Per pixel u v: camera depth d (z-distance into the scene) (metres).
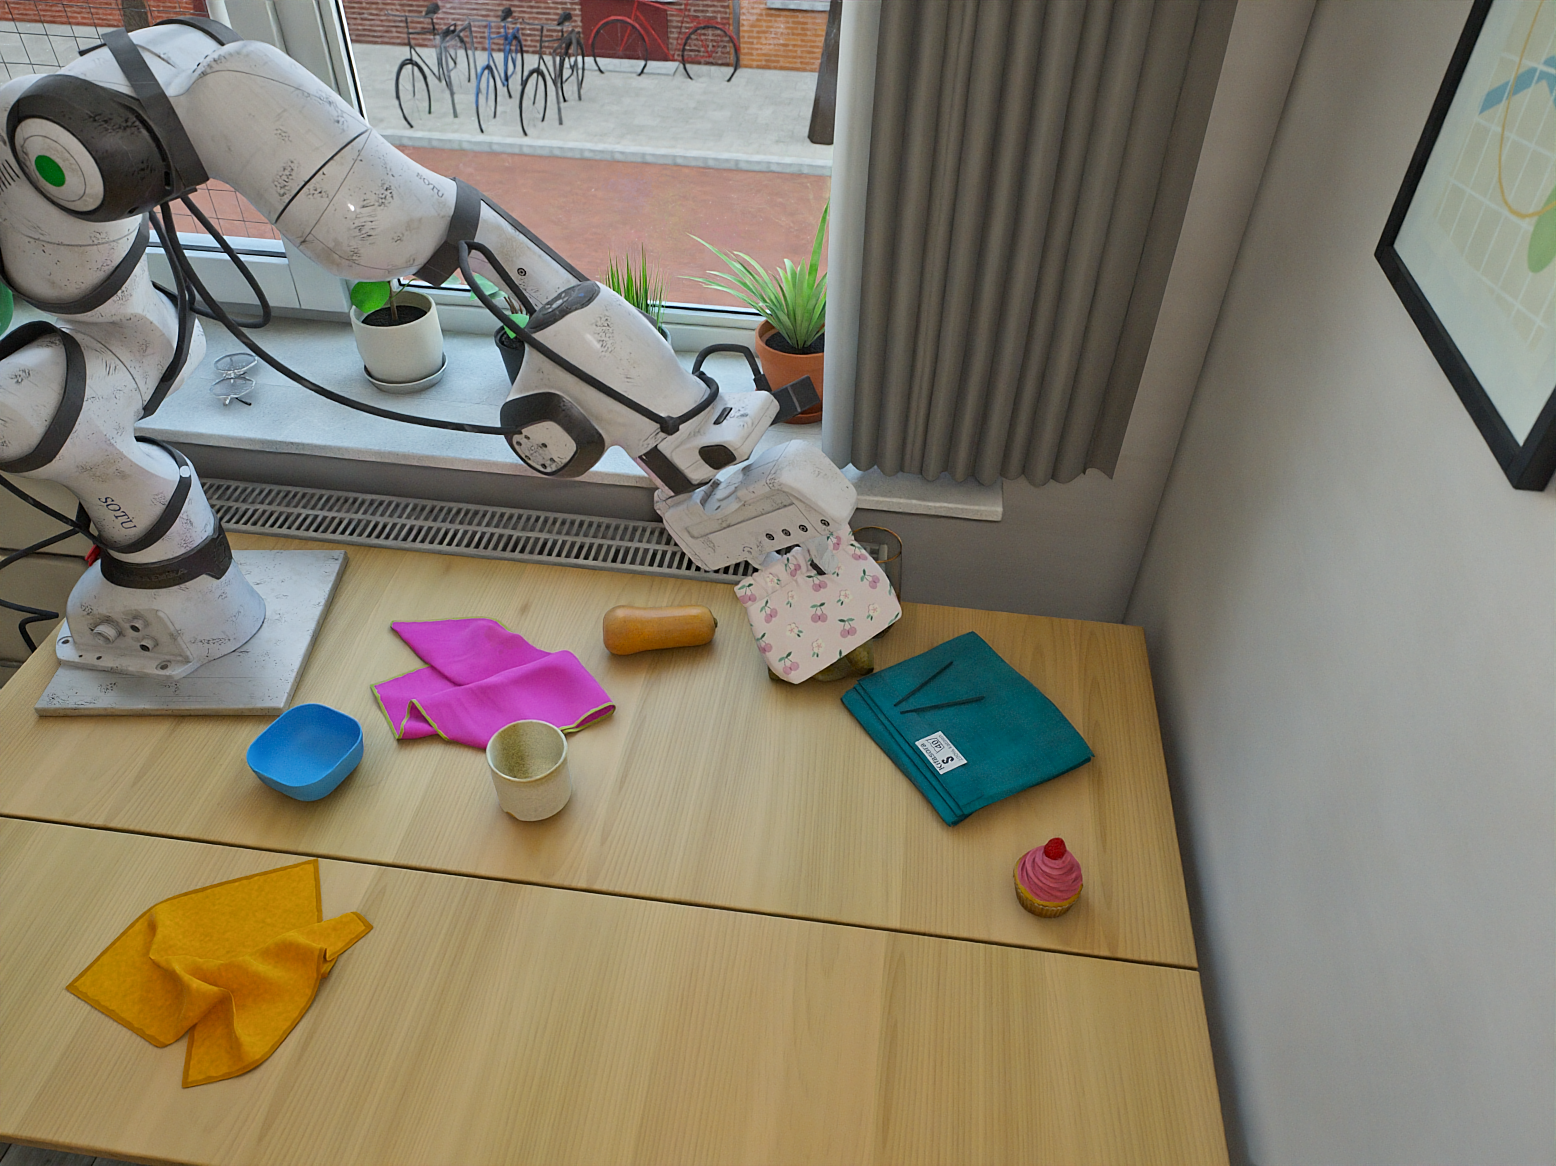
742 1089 0.940
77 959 1.016
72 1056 0.950
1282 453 1.010
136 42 0.845
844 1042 0.972
